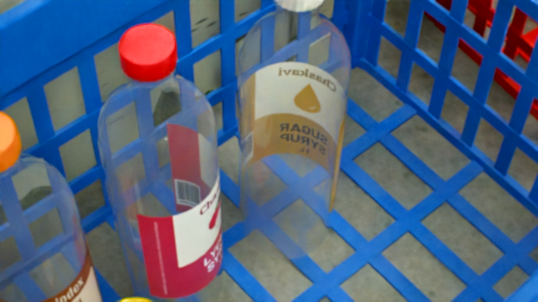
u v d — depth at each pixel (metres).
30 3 0.612
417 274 0.819
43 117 0.698
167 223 0.655
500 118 0.830
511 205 0.864
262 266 0.821
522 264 0.823
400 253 0.832
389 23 0.998
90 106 0.728
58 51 0.653
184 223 0.662
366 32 0.923
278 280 0.813
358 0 0.879
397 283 0.809
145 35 0.575
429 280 0.816
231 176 0.876
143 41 0.572
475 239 0.842
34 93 0.674
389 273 0.815
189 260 0.703
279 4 0.614
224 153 0.891
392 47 0.977
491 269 0.819
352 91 0.941
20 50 0.625
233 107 0.874
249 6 0.862
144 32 0.576
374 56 0.935
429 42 0.983
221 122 0.913
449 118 0.924
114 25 0.676
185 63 0.777
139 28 0.578
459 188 0.870
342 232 0.839
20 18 0.607
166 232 0.664
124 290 0.803
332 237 0.840
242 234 0.835
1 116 0.535
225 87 0.842
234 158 0.888
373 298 0.805
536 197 0.846
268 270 0.818
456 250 0.835
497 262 0.823
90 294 0.654
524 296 0.492
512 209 0.862
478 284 0.810
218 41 0.789
